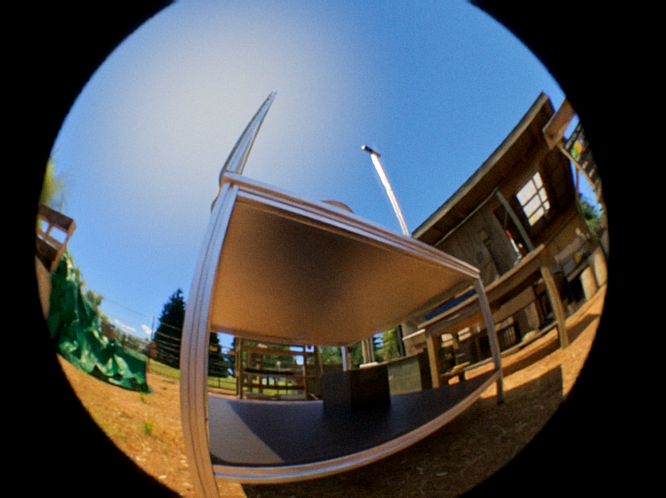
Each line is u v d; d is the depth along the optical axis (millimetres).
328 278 876
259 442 284
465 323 1637
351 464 221
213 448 190
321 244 696
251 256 727
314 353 3116
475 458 196
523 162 2385
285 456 218
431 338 1778
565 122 639
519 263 1107
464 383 676
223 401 907
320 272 834
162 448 271
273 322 1322
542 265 908
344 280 898
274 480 156
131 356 1425
